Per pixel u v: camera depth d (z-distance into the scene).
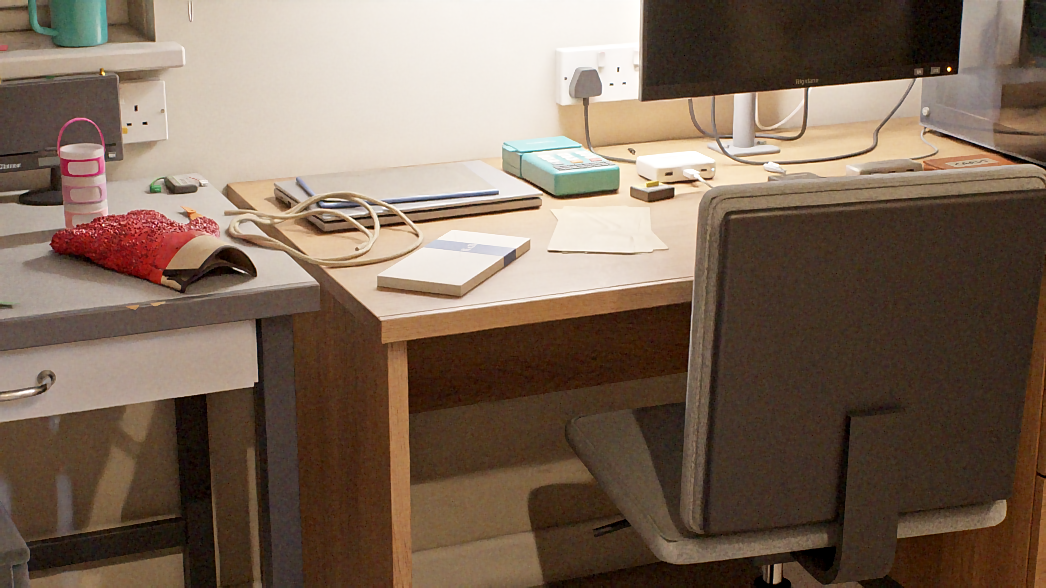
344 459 2.334
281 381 2.190
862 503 2.137
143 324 2.050
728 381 2.048
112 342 2.072
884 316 2.071
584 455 2.459
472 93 2.784
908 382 2.113
